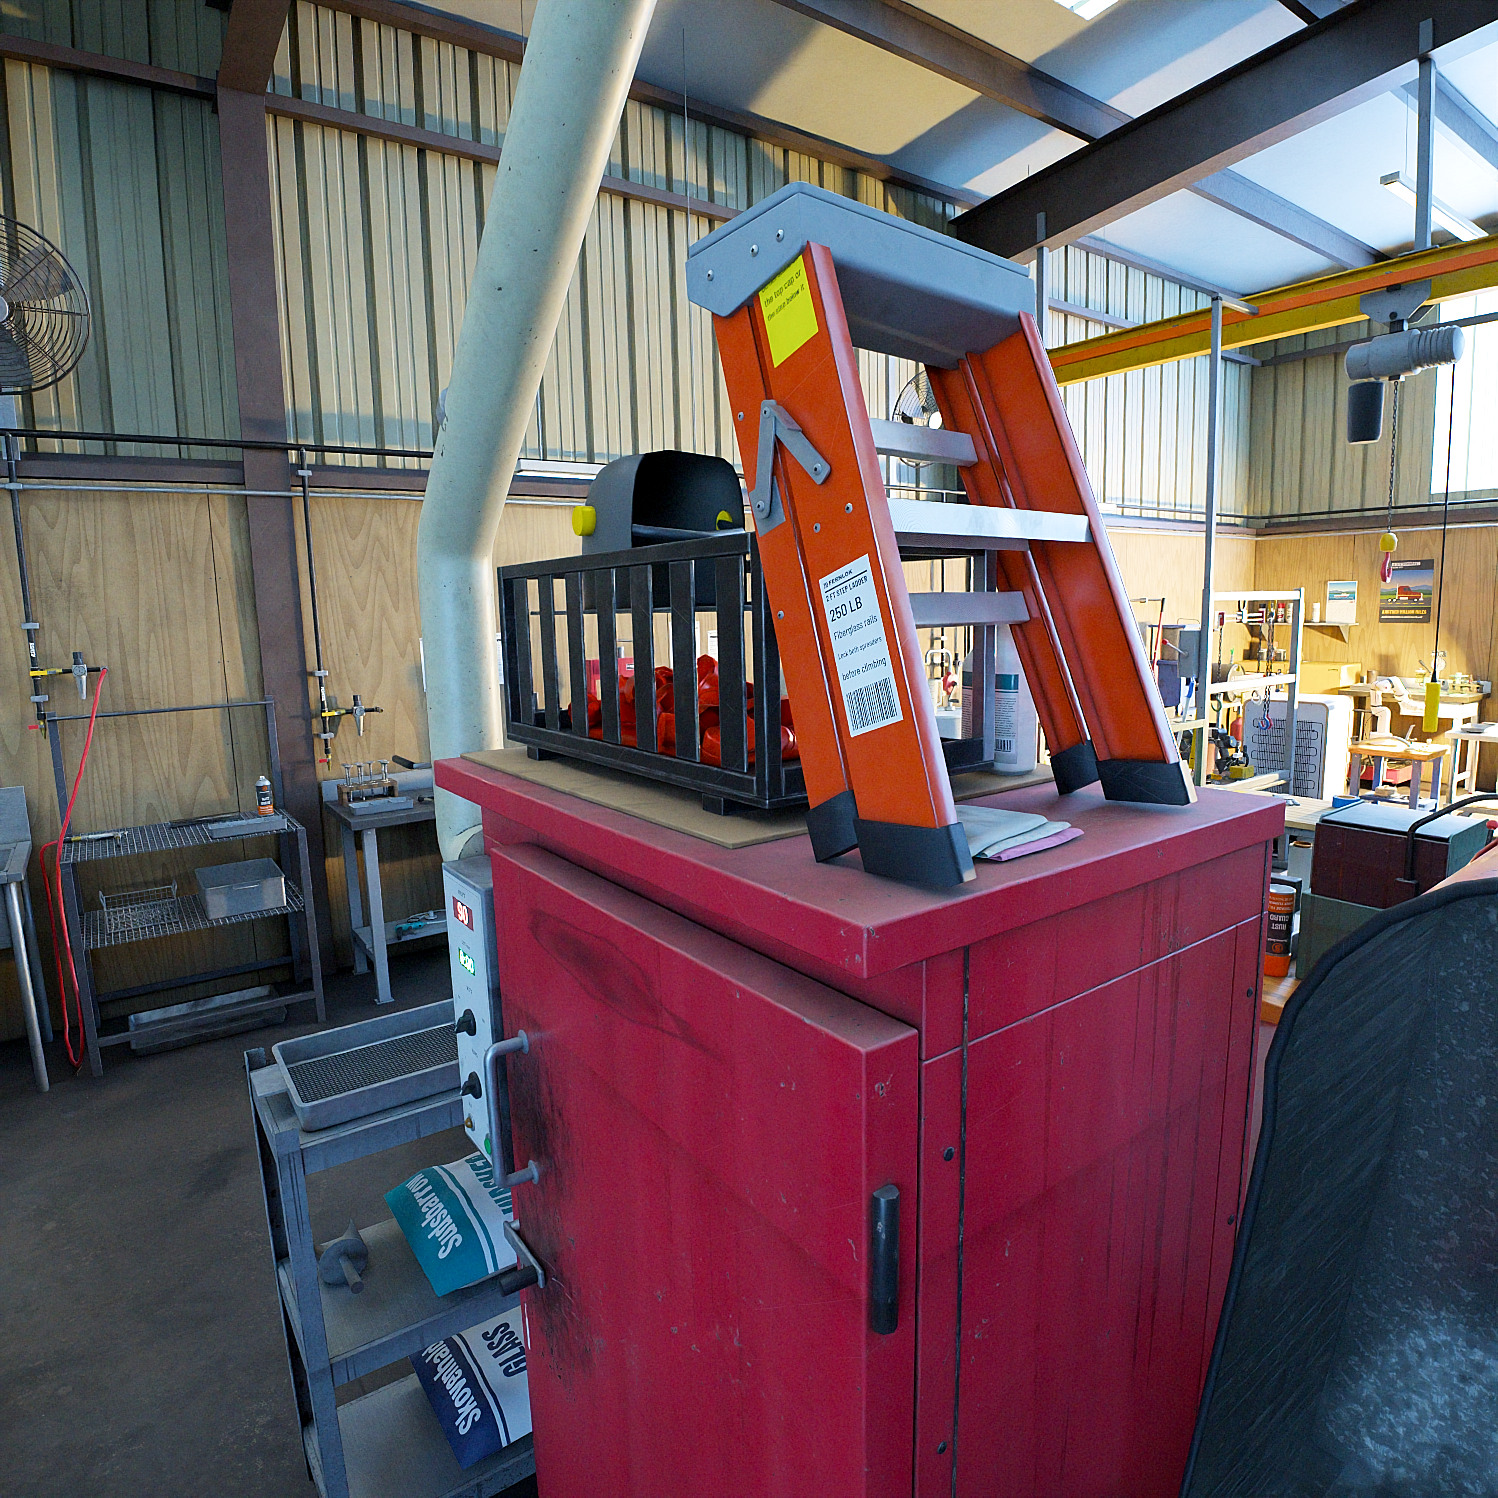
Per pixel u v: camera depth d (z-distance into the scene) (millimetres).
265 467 4298
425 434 4927
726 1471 933
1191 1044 972
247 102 4070
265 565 4345
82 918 4005
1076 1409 924
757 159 5933
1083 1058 852
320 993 4141
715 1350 922
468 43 4763
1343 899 1951
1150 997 911
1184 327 5555
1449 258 4513
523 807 1163
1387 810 2030
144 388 4165
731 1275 878
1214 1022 996
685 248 5710
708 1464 964
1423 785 8569
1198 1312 1062
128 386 4130
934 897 716
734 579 933
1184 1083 973
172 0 4031
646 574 1074
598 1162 1110
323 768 4625
